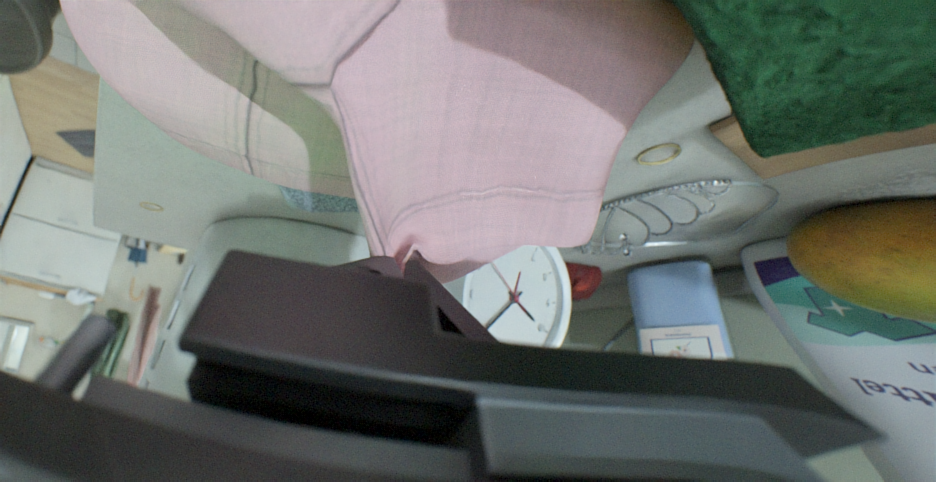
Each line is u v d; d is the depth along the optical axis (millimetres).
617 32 76
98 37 107
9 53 952
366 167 84
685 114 123
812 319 208
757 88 54
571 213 107
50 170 2487
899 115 55
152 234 395
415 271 91
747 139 72
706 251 280
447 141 95
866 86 50
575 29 76
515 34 77
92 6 99
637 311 316
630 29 76
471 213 109
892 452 182
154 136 185
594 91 84
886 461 184
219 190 247
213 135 134
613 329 426
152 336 2595
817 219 176
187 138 143
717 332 255
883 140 115
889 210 154
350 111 77
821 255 167
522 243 115
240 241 277
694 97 114
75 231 2649
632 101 87
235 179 227
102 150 207
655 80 85
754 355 297
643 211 212
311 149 130
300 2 60
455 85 85
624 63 80
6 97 1642
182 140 148
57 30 1293
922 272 142
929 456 175
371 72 79
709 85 107
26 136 2186
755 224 214
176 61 113
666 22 76
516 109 90
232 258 50
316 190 163
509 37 78
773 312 230
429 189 103
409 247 98
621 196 195
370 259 88
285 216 284
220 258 274
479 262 117
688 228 232
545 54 80
